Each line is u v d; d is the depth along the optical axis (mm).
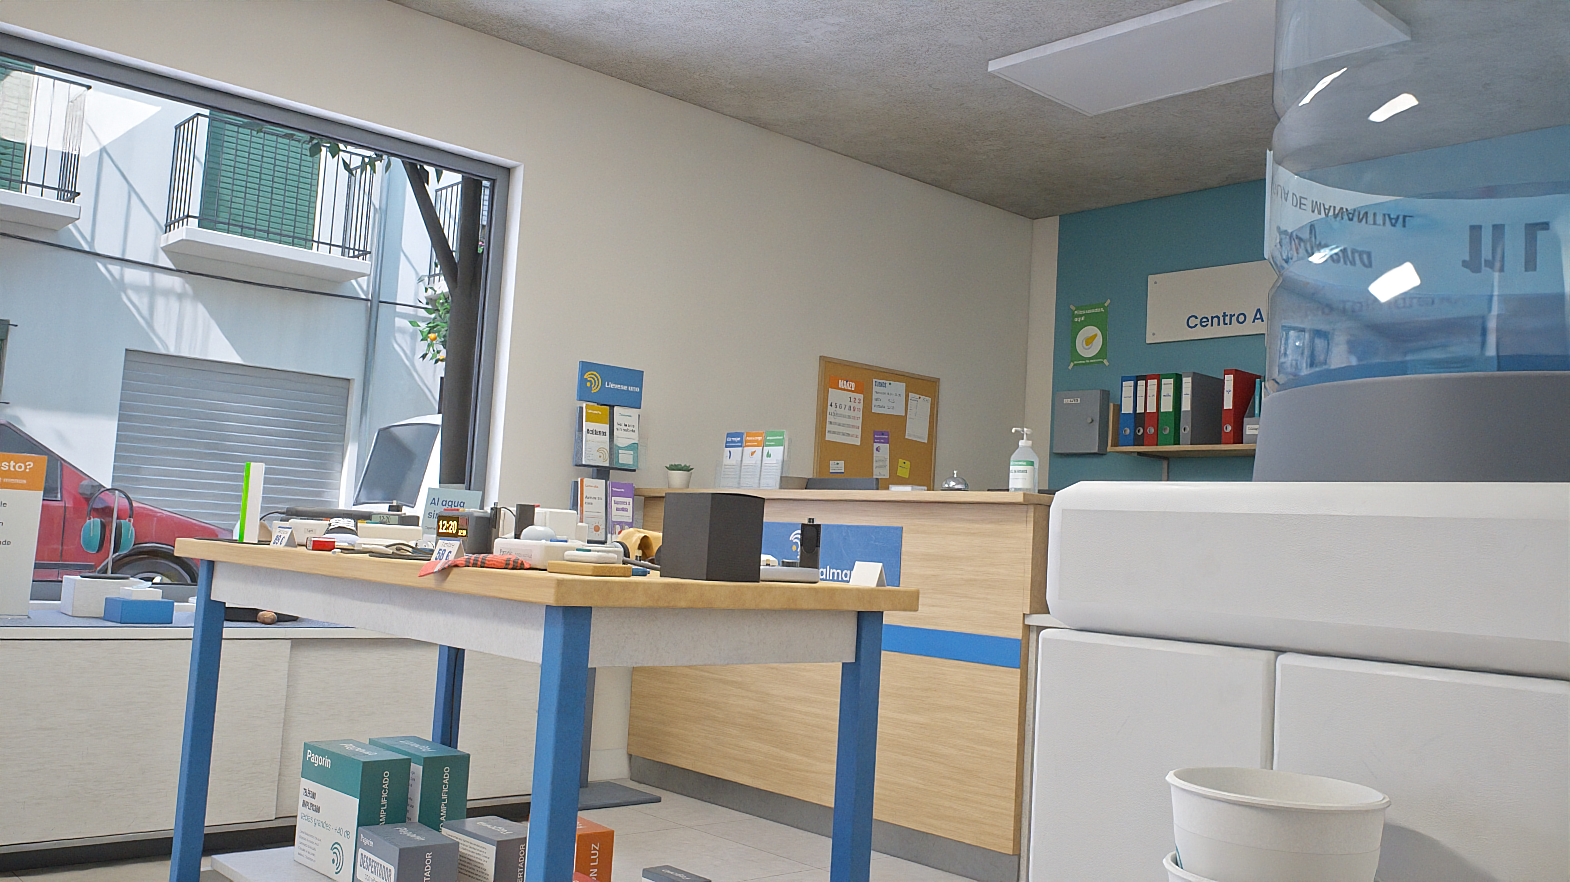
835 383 5720
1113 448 5866
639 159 5065
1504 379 520
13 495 3365
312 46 4212
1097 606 597
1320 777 496
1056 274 6571
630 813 4309
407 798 2509
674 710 4713
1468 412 524
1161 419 5717
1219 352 5863
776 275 5525
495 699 4011
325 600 2189
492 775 3998
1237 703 542
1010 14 4206
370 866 2298
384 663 3776
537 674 4112
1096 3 4086
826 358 5681
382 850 2267
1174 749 561
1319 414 578
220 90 4102
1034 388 6600
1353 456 557
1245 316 5763
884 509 4051
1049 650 613
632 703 4901
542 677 1657
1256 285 5740
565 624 1639
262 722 3519
